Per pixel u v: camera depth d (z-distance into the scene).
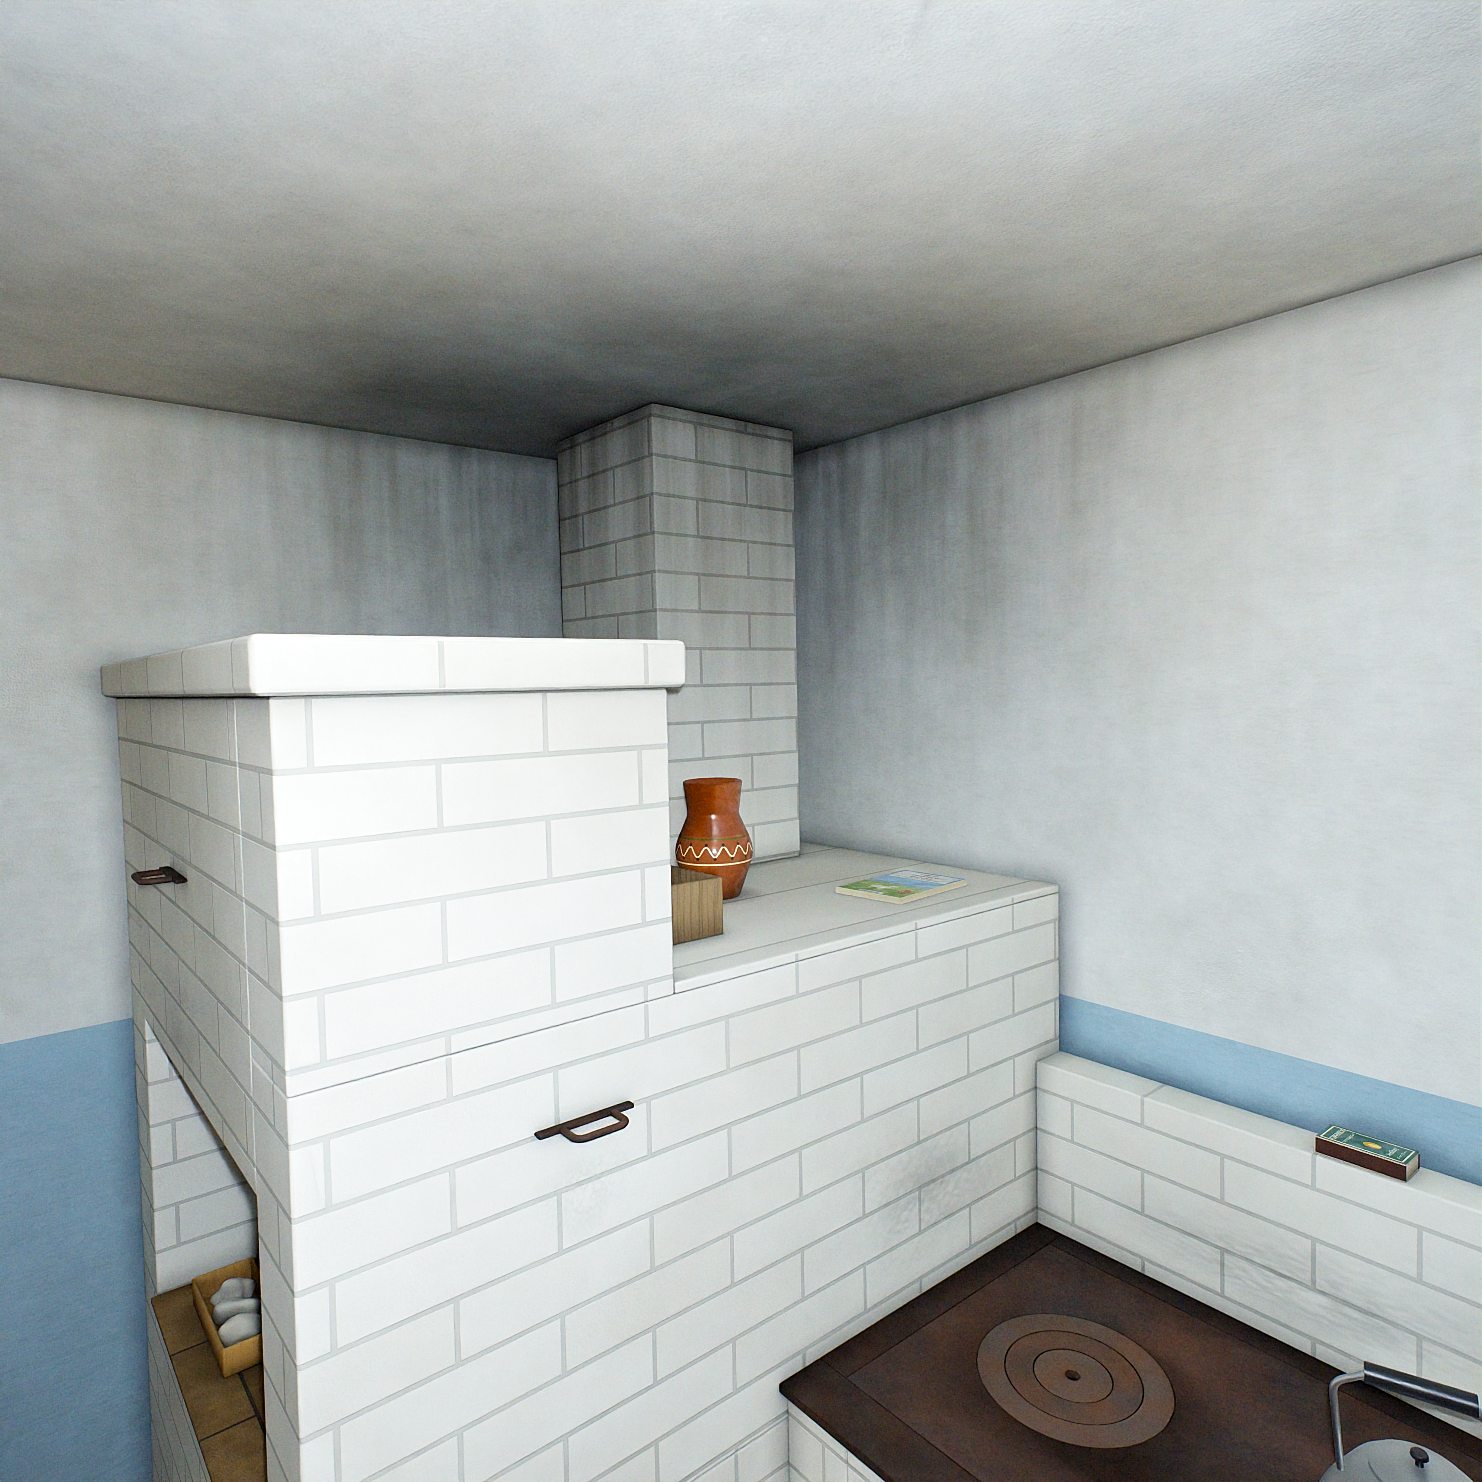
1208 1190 1.548
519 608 2.302
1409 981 1.407
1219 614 1.586
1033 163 1.042
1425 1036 1.396
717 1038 1.311
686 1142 1.284
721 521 1.995
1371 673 1.424
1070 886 1.823
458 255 1.233
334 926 0.991
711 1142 1.310
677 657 1.226
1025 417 1.848
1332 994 1.486
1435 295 1.344
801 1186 1.419
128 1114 1.833
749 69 0.873
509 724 1.106
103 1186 1.813
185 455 1.859
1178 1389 1.378
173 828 1.391
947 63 0.871
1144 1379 1.400
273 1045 1.001
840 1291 1.477
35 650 1.723
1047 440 1.814
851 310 1.439
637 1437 1.248
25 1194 1.740
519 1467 1.144
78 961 1.776
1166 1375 1.411
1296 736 1.506
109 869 1.801
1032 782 1.875
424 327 1.475
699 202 1.109
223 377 1.696
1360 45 0.864
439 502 2.172
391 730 1.022
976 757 1.974
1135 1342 1.477
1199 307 1.462
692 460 1.944
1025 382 1.810
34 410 1.713
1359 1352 1.394
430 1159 1.063
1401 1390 1.073
